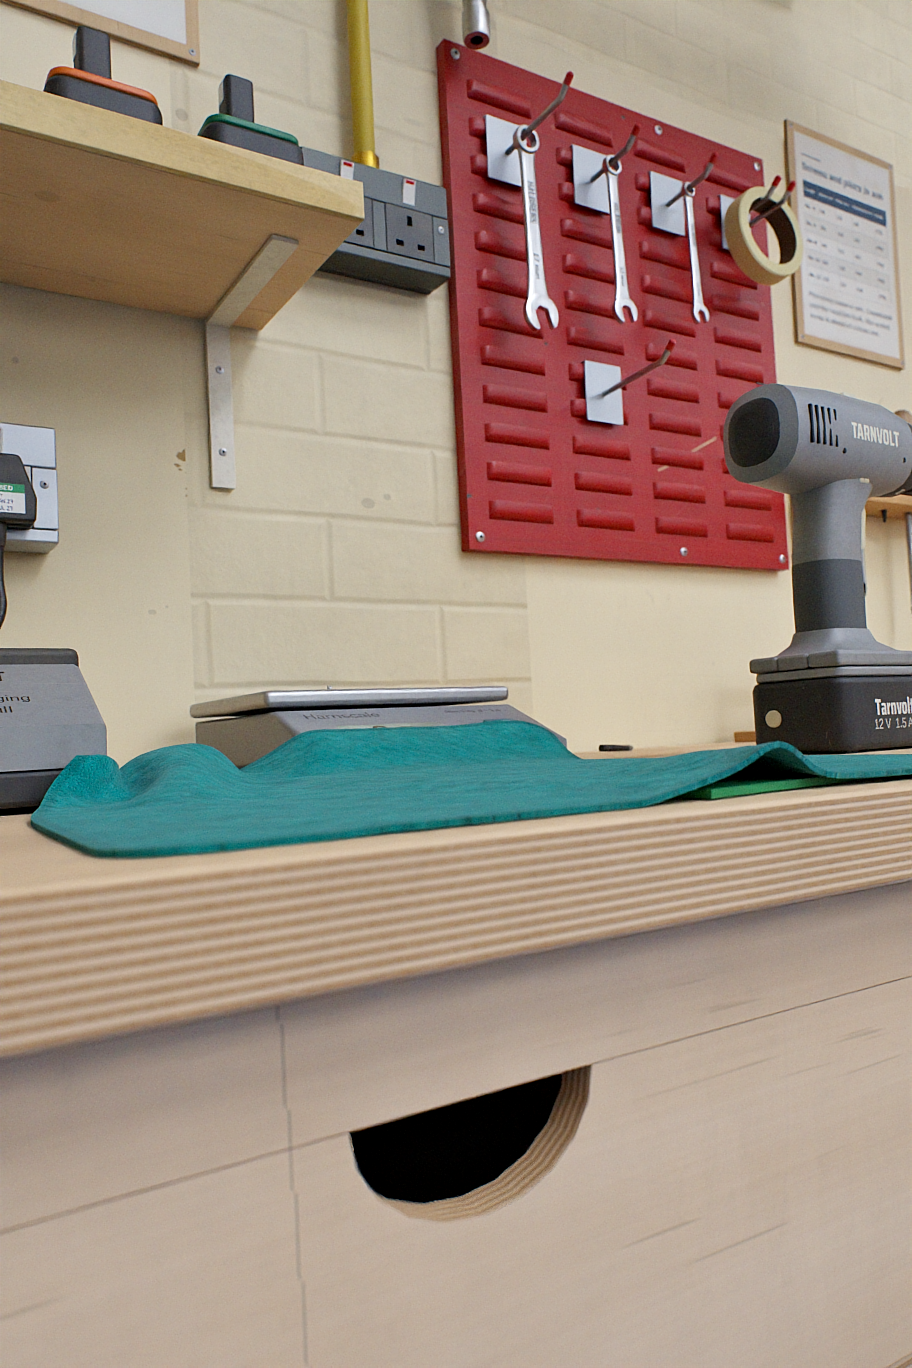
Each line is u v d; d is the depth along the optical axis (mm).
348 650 877
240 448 838
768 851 277
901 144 1892
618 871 248
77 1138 197
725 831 269
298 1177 220
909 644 1304
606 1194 264
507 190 988
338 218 677
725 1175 287
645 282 1074
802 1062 307
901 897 338
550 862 238
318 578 867
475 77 977
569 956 263
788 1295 296
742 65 1668
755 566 1138
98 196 637
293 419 865
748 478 629
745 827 273
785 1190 299
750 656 1145
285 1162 219
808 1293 301
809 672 614
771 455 609
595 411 1017
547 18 1450
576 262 1020
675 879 258
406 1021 237
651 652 1065
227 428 827
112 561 775
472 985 247
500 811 258
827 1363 302
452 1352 237
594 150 1053
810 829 287
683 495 1078
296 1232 219
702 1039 286
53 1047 178
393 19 950
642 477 1056
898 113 1894
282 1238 217
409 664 908
